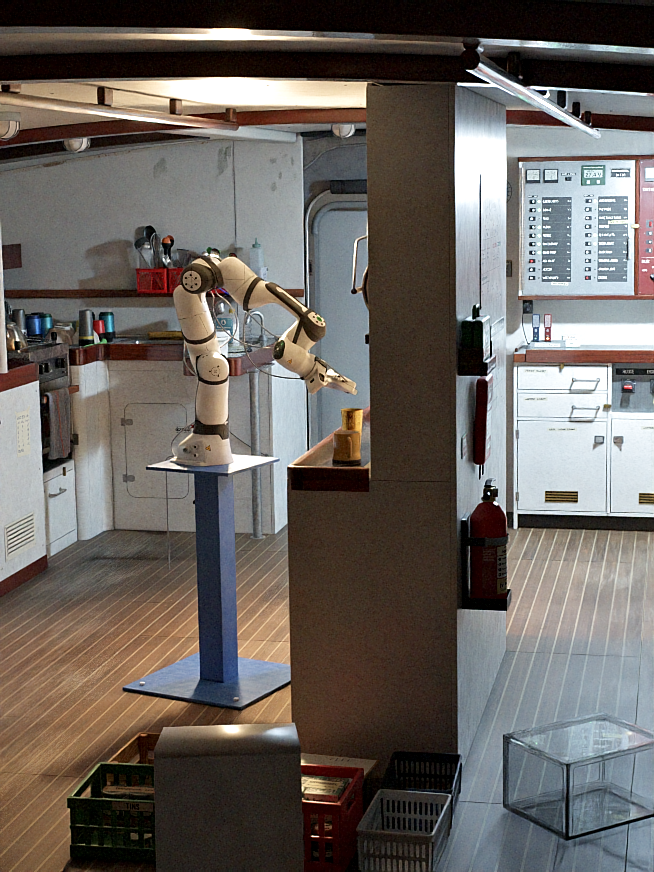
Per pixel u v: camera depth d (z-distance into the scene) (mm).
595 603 6757
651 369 8022
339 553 4723
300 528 4736
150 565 7571
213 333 5557
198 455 5600
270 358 7991
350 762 4608
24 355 7492
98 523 8275
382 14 2242
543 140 8337
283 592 7025
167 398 8220
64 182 8907
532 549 7773
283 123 6315
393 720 4766
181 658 6062
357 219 8705
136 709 5476
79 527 8127
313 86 4817
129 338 8918
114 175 8841
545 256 8253
